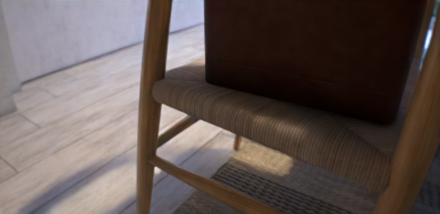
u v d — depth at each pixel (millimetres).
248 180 972
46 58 1646
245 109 428
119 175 976
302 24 408
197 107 460
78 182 936
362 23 369
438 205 877
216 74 507
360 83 399
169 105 500
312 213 852
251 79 479
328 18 388
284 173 1010
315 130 386
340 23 383
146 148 577
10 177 930
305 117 430
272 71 455
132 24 2129
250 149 1124
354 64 394
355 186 956
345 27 382
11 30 1432
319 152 362
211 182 521
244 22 448
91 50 1897
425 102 271
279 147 396
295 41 422
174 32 2567
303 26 408
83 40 1825
